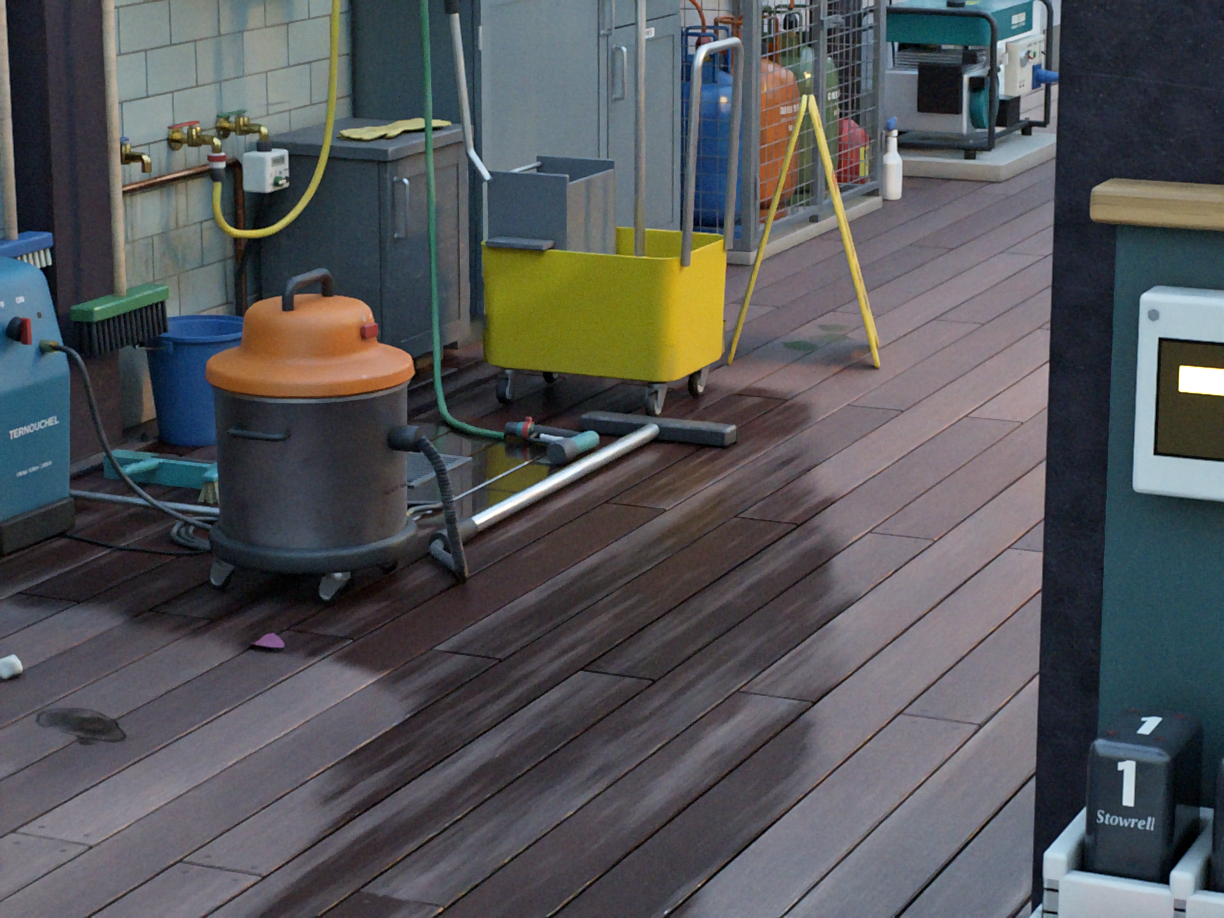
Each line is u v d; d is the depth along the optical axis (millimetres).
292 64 7284
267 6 7156
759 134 8639
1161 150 1558
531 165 7098
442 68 7444
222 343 6572
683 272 6800
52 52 6232
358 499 5458
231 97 7052
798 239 8999
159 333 6501
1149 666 1592
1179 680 1587
